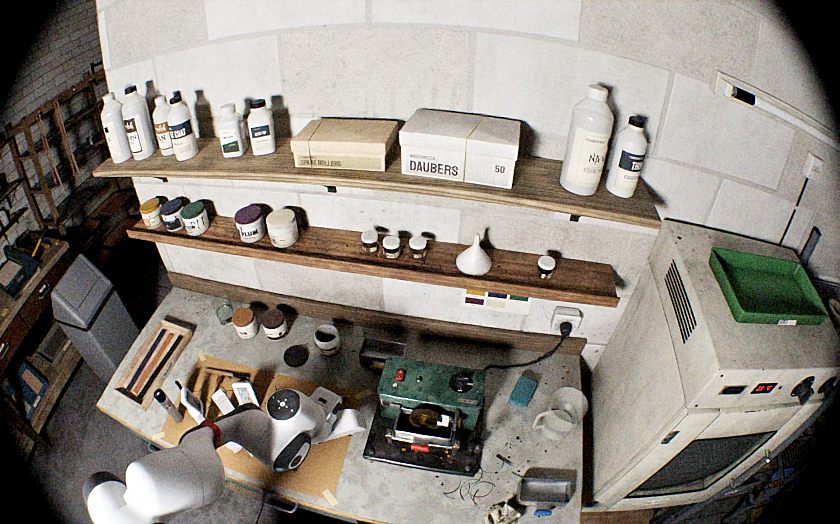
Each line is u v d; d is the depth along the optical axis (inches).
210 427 25.56
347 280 50.35
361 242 43.38
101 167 37.16
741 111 26.38
